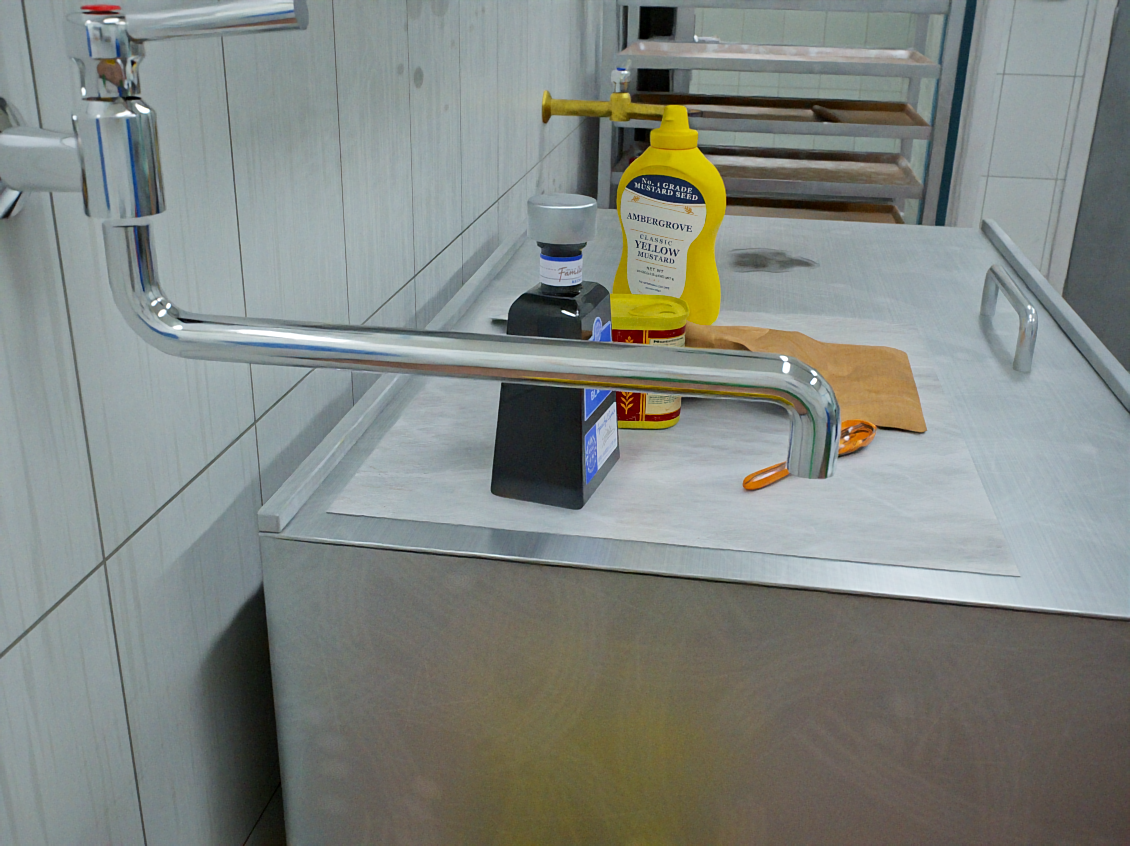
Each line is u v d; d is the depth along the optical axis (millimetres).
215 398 736
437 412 837
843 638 632
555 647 664
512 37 1546
